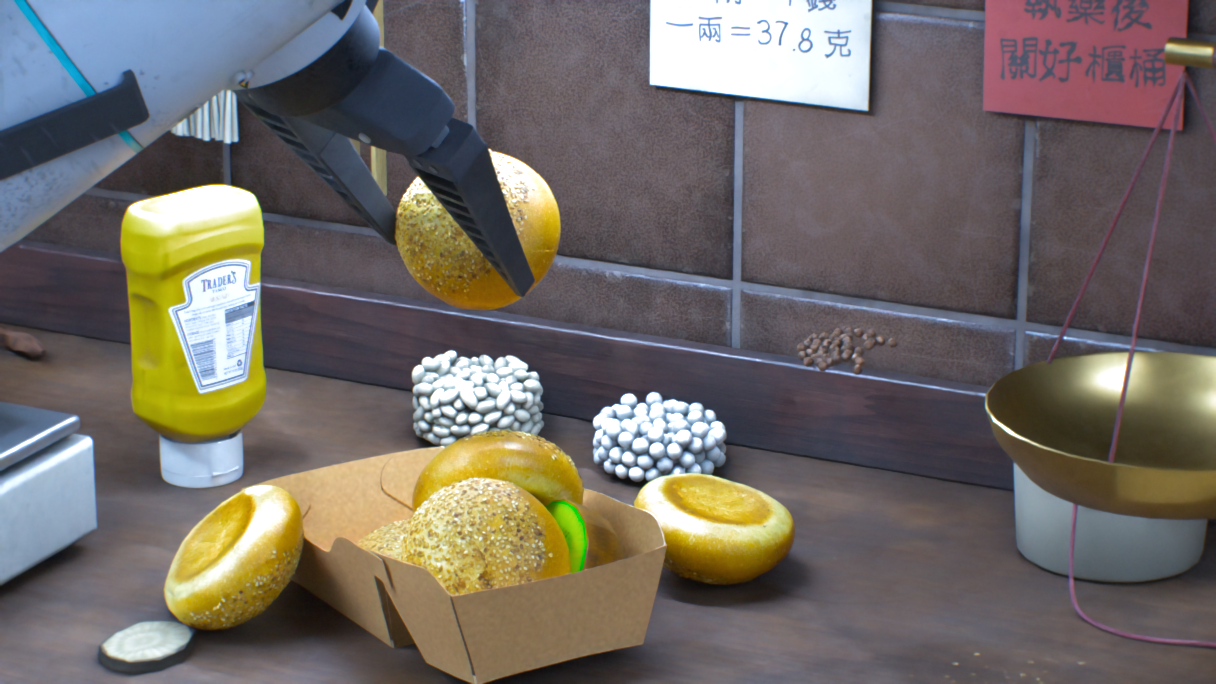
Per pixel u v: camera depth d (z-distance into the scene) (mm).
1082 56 1575
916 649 1460
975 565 1554
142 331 1624
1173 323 1600
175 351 1615
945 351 1659
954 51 1610
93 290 1866
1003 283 1634
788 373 1682
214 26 1142
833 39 1631
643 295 1727
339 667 1441
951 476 1658
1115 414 1400
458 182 1359
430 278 1470
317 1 1161
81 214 1876
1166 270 1594
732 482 1554
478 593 1386
